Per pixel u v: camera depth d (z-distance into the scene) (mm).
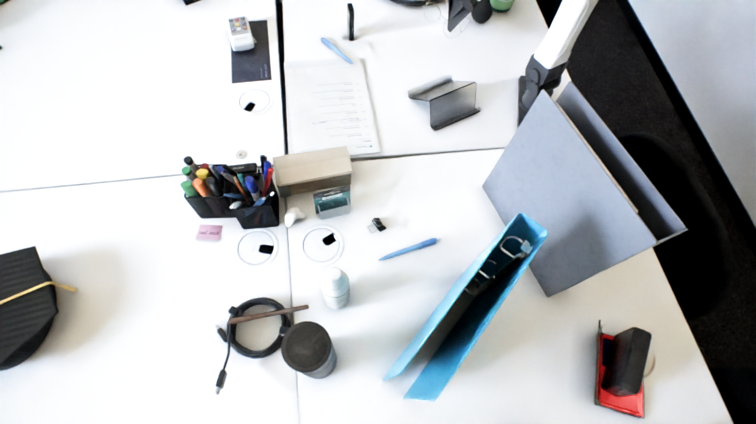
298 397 715
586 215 618
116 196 860
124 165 895
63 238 813
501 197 840
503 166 793
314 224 841
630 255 562
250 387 716
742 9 1683
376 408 699
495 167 822
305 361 506
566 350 760
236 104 983
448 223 860
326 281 653
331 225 842
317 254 813
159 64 1026
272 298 786
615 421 711
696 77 1916
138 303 767
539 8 1285
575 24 804
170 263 804
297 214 820
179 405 697
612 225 575
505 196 823
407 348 700
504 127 1012
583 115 623
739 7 1695
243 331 757
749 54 1670
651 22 2152
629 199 552
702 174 1875
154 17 1097
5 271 719
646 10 2178
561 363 749
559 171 643
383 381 719
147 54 1039
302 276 792
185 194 765
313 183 843
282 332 723
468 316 678
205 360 731
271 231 845
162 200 862
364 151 951
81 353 723
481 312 579
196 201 777
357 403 701
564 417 710
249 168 866
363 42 1111
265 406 704
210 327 756
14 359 683
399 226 850
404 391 714
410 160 923
